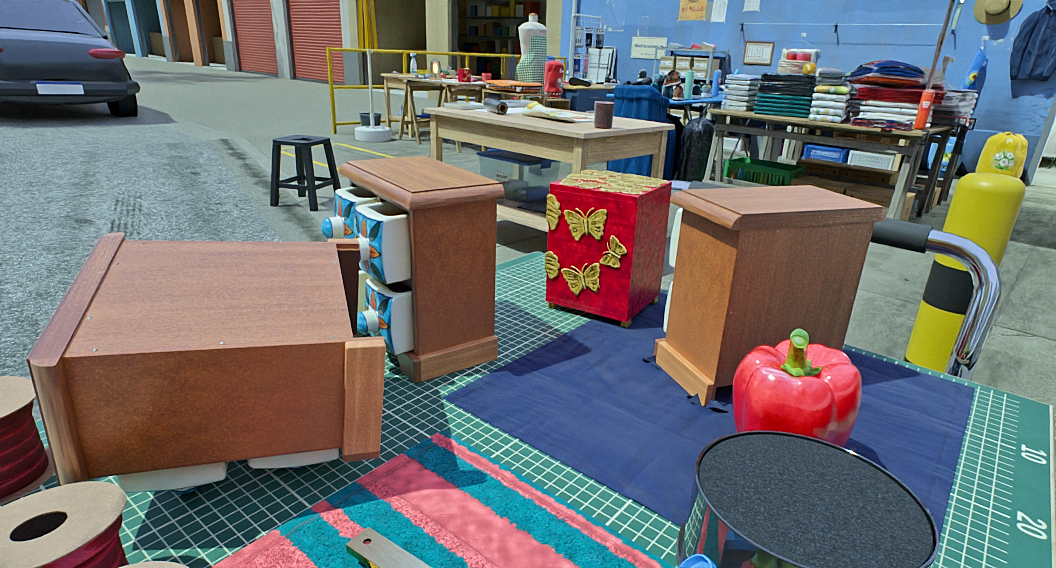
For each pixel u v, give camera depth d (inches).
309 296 14.84
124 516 14.17
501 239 144.55
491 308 21.60
